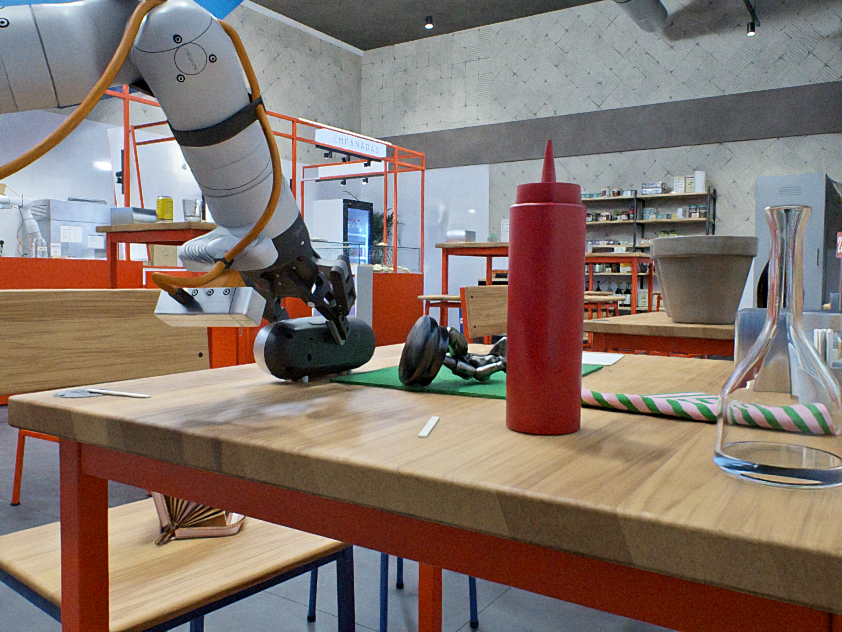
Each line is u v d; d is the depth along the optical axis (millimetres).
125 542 1022
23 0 5183
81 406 582
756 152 7621
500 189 9318
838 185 7213
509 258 507
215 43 516
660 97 8155
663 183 7946
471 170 9548
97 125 7051
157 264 7571
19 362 1076
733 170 7752
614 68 8438
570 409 493
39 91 492
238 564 948
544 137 8918
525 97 9081
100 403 596
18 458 2562
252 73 556
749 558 305
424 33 9691
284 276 673
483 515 374
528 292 489
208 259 599
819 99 7251
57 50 484
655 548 327
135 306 1227
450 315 9801
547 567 391
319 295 695
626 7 7037
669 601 356
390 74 10224
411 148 10029
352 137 7214
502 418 549
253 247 583
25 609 1778
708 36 7850
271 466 456
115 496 2688
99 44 529
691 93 7967
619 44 8396
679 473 399
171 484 561
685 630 352
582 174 8696
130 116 7347
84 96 514
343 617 1079
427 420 539
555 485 373
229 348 4770
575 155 8709
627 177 8393
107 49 539
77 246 6367
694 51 7936
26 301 1091
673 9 8046
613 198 8145
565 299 486
